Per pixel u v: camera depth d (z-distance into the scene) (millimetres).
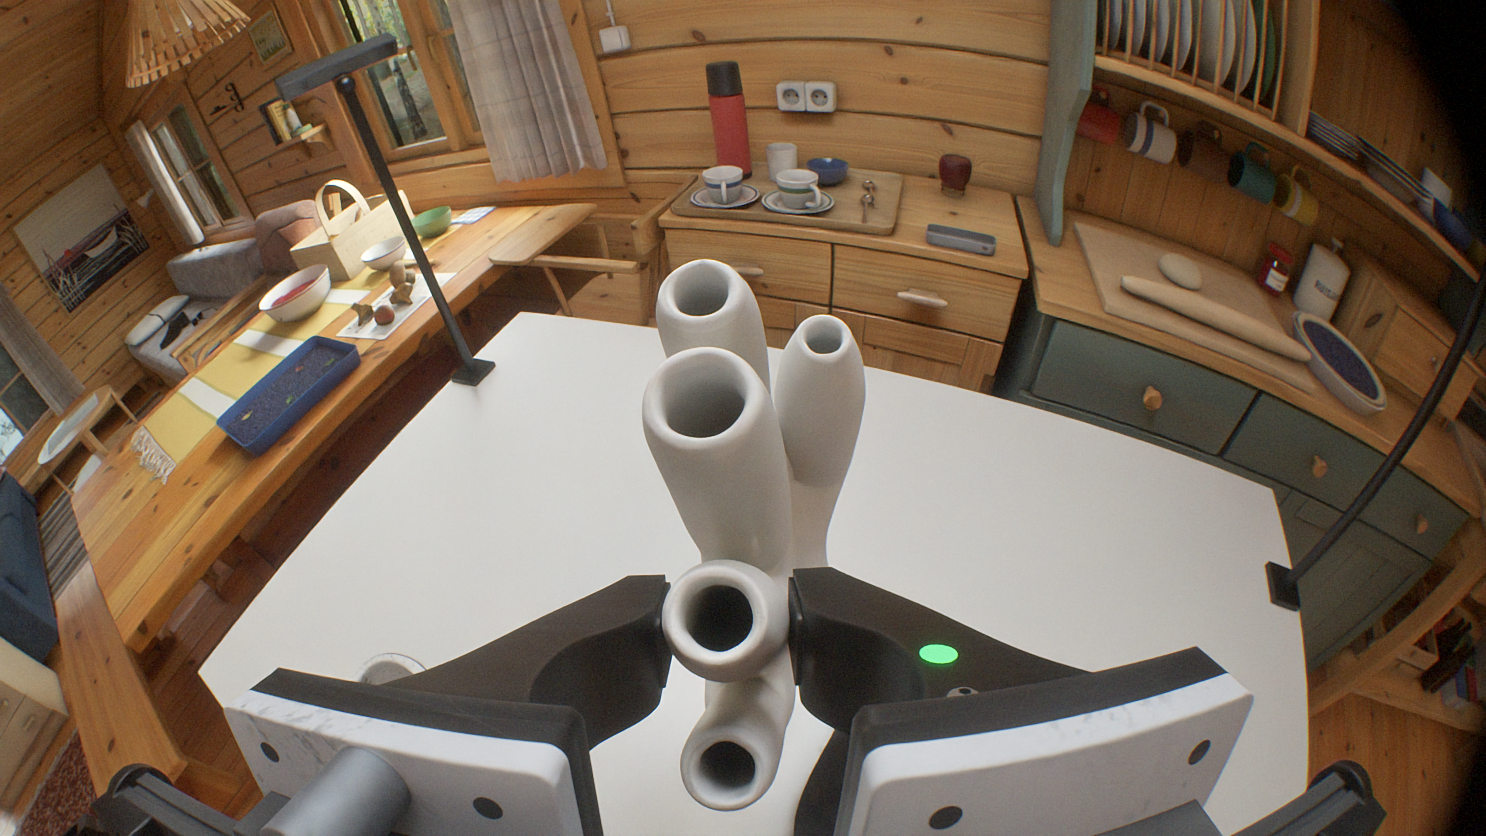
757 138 1099
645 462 692
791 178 890
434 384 1843
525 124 1231
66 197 2626
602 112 1228
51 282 2759
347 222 1727
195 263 2795
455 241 1532
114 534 983
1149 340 511
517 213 1570
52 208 2557
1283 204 356
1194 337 455
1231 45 217
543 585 603
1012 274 671
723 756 136
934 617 72
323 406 1065
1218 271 516
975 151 830
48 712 1409
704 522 113
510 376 893
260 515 2043
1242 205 451
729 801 92
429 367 1801
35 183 2364
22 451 2861
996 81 693
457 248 1483
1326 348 314
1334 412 286
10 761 1219
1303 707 197
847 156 1014
